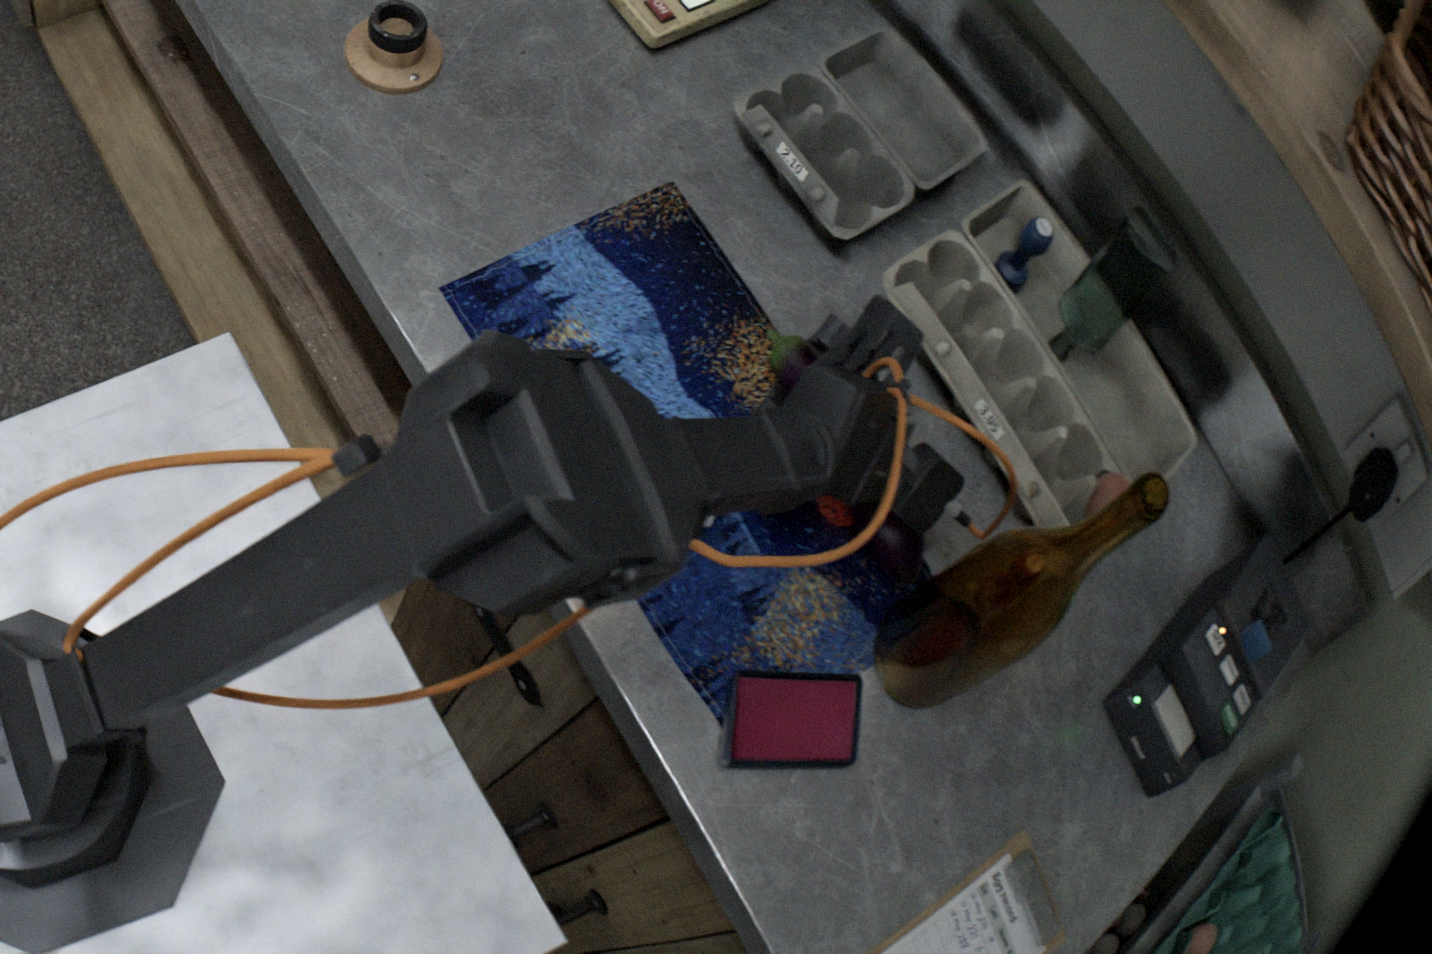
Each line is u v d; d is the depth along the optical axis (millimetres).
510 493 428
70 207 2060
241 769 678
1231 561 670
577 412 468
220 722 697
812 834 656
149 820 652
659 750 706
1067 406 797
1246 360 732
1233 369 750
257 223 1448
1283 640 569
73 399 826
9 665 555
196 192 1940
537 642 546
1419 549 461
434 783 669
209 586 489
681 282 914
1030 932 567
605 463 458
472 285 918
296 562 461
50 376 1880
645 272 921
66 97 2195
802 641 740
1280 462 695
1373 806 464
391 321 909
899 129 998
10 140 2141
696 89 1027
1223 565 685
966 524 700
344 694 705
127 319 1937
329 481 1660
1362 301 549
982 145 944
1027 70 934
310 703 566
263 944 611
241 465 798
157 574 754
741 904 636
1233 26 499
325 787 670
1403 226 399
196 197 1934
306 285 1399
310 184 977
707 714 718
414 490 433
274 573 467
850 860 640
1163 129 741
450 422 430
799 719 695
